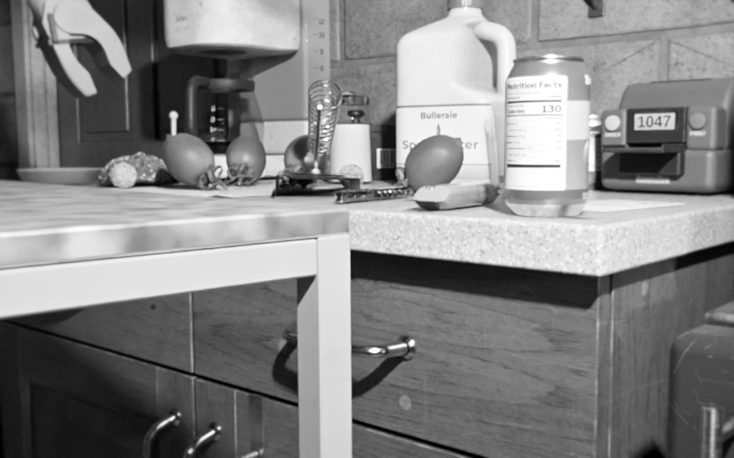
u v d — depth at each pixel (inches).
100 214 18.24
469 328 26.54
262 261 18.22
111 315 40.56
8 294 14.62
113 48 42.81
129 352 39.77
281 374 32.68
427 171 34.59
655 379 26.76
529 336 25.10
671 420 20.86
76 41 41.79
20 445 48.23
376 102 58.27
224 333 34.84
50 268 15.10
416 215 26.33
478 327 26.30
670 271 27.13
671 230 25.76
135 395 39.75
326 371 19.62
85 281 15.55
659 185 35.74
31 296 14.89
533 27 49.94
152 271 16.46
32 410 47.57
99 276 15.72
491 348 26.04
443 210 27.81
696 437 20.41
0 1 93.45
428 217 25.99
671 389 20.81
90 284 15.62
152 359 38.53
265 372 33.31
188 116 50.84
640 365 25.79
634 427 25.75
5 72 94.05
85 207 20.38
